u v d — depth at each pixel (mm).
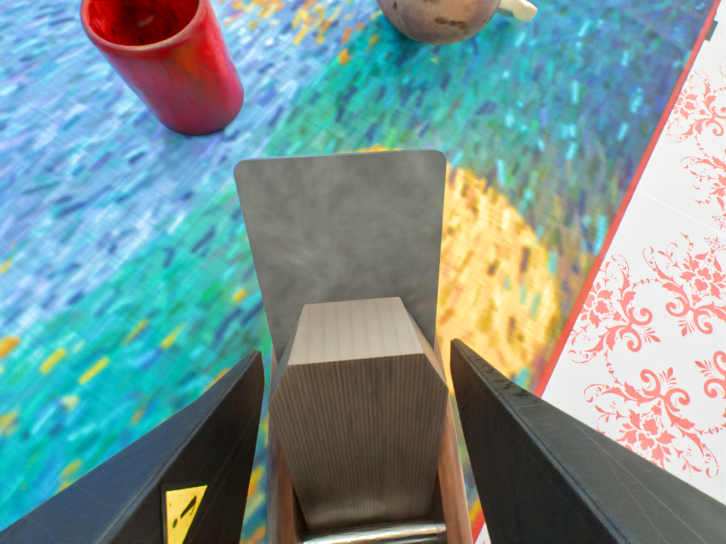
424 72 216
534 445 57
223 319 168
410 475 94
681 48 231
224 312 169
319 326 72
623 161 203
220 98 178
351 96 209
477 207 190
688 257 189
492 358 167
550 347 170
